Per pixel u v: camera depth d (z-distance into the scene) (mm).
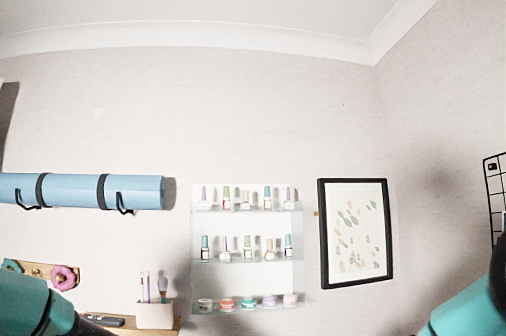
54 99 889
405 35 907
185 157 922
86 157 867
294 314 860
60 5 774
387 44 1013
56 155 849
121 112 921
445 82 736
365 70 1132
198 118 960
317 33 1040
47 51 918
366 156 1033
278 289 868
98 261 800
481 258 588
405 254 931
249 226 901
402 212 969
